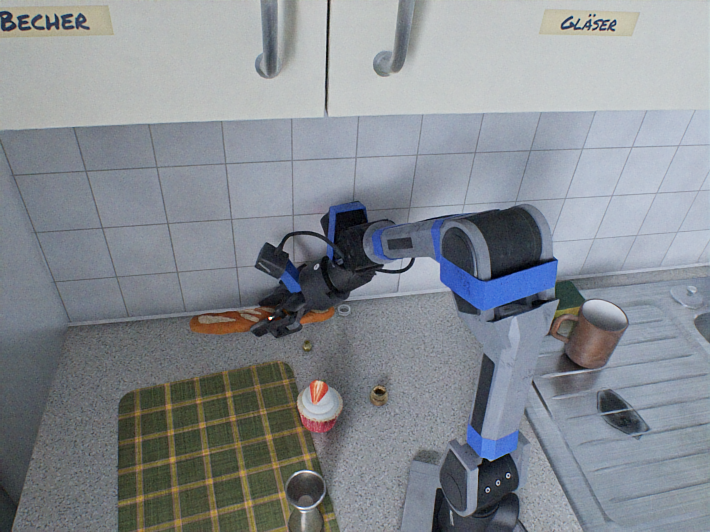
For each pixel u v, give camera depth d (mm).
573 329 915
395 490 728
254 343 919
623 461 784
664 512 724
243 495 707
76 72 379
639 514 721
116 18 362
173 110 411
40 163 733
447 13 405
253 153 789
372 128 802
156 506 687
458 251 465
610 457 788
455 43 422
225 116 423
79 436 760
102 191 779
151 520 673
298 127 777
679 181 994
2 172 738
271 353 904
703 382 911
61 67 375
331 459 759
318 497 634
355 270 755
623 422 836
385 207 899
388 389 861
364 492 723
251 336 931
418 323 980
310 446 771
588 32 436
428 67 430
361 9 391
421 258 988
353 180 853
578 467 769
